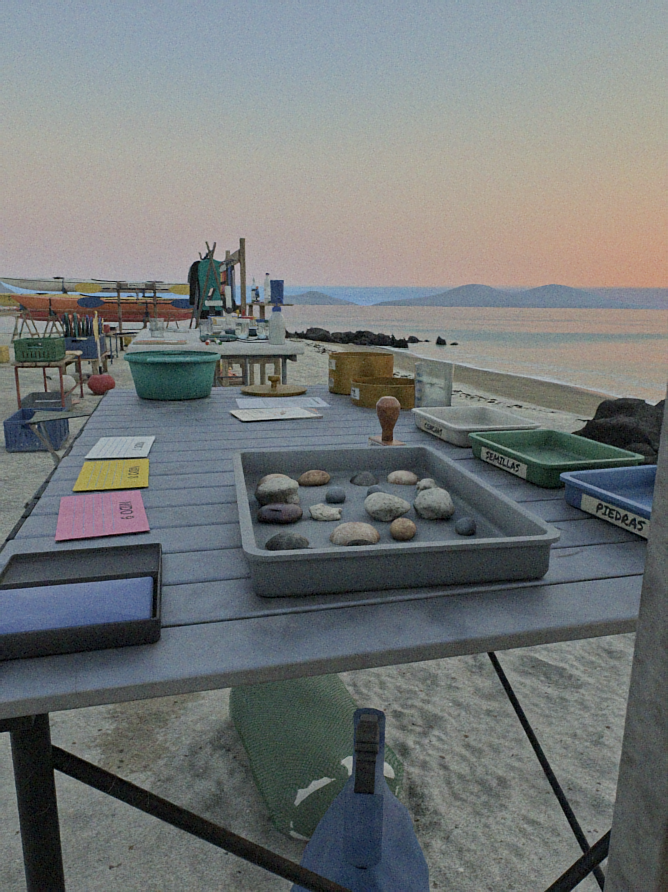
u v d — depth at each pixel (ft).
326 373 28.363
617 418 13.711
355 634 1.271
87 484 2.255
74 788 4.007
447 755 4.345
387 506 1.874
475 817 3.821
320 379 26.060
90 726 4.593
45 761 1.272
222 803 3.902
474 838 3.670
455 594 1.472
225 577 1.534
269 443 2.995
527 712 4.818
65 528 1.816
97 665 1.151
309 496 2.131
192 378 4.230
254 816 3.802
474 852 3.576
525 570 1.512
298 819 3.486
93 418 3.579
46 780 1.279
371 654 1.216
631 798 0.771
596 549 1.734
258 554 1.369
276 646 1.223
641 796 0.753
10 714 1.061
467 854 3.562
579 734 4.577
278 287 17.971
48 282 51.484
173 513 1.985
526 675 5.302
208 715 4.733
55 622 1.207
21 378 25.056
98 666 1.148
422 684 5.157
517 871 3.459
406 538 1.738
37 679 1.106
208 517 1.953
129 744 4.412
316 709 4.073
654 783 0.731
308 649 1.214
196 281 29.212
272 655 1.191
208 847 3.586
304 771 3.571
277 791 3.553
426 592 1.460
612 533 1.861
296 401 4.292
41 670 1.133
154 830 3.696
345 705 4.127
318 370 29.607
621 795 0.788
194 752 4.342
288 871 1.537
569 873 1.685
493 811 3.869
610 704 4.929
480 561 1.484
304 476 2.252
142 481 2.302
